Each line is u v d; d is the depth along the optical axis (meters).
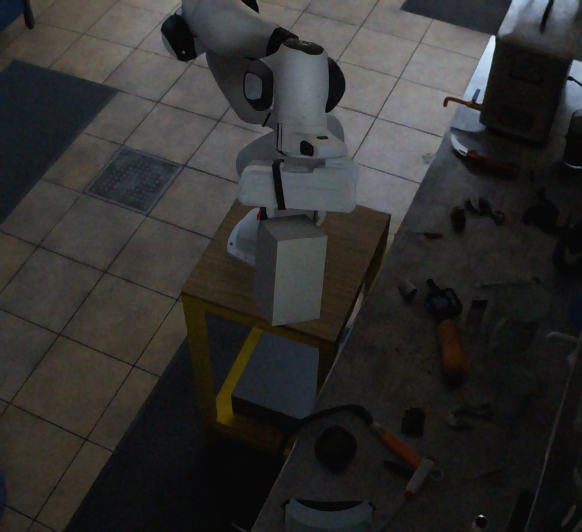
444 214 2.014
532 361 1.751
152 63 3.784
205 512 2.440
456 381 1.719
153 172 3.336
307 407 2.386
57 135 3.466
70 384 2.713
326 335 1.892
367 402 1.687
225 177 3.320
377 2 4.121
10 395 2.682
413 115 3.572
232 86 1.769
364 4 4.106
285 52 1.335
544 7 2.080
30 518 2.418
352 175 1.398
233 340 2.827
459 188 2.070
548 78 2.007
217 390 2.706
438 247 1.948
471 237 1.969
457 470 1.593
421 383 1.716
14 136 3.463
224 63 1.771
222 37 1.549
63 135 3.466
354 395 1.697
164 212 3.198
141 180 3.307
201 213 3.197
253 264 2.008
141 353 2.796
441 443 1.629
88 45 3.874
